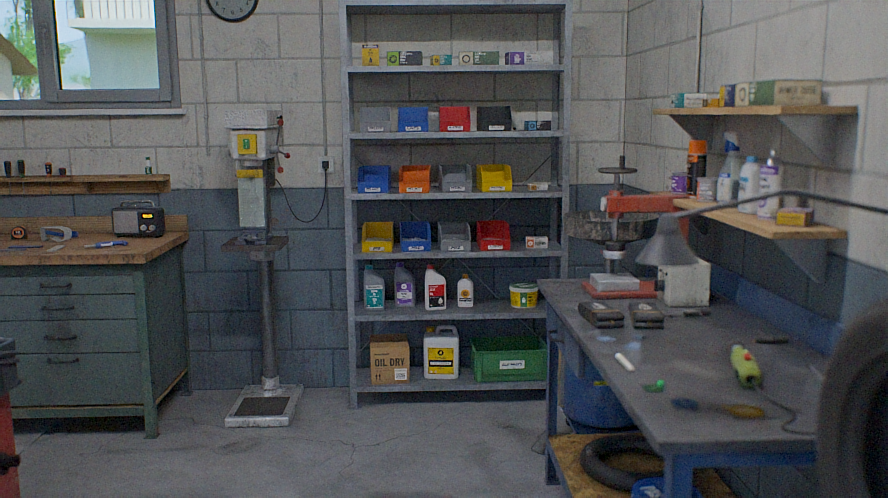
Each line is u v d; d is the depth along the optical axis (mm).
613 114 4214
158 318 3839
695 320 2518
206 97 4118
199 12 4037
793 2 2337
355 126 4182
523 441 3674
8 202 4193
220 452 3586
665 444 1601
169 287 4017
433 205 4268
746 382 1878
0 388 2263
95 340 3667
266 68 4116
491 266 4337
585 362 2517
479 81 4162
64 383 3698
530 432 3776
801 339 2268
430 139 4206
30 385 3695
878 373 1228
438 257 3970
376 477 3324
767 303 2484
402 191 3932
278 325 4355
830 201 1645
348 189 3893
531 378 4138
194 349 4363
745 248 2703
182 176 4198
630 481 2729
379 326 4374
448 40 4121
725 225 2876
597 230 3342
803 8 2281
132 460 3511
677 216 1730
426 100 4172
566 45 3807
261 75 4121
